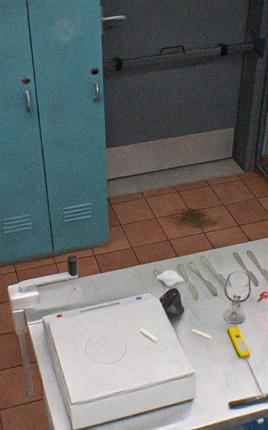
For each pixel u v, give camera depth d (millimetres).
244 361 1781
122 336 1712
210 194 3866
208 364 1774
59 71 2801
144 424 1625
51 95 2856
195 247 3480
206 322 1897
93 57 2810
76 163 3101
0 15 2587
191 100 3813
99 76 2871
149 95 3709
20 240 3269
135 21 3424
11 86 2776
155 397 1627
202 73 3728
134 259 3408
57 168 3085
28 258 3391
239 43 3686
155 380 1597
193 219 3672
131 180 3992
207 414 1646
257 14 3497
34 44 2698
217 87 3814
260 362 1777
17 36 2657
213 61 3704
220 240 3524
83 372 1619
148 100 3727
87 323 1750
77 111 2940
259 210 3735
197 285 2021
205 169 4081
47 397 1693
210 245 3492
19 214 3175
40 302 1961
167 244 3502
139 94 3686
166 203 3799
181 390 1642
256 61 3611
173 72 3669
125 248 3480
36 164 3038
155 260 3400
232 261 2109
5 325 3045
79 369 1626
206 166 4108
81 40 2749
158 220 3671
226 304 1955
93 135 3038
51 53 2743
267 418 2122
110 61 3479
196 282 2032
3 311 3117
